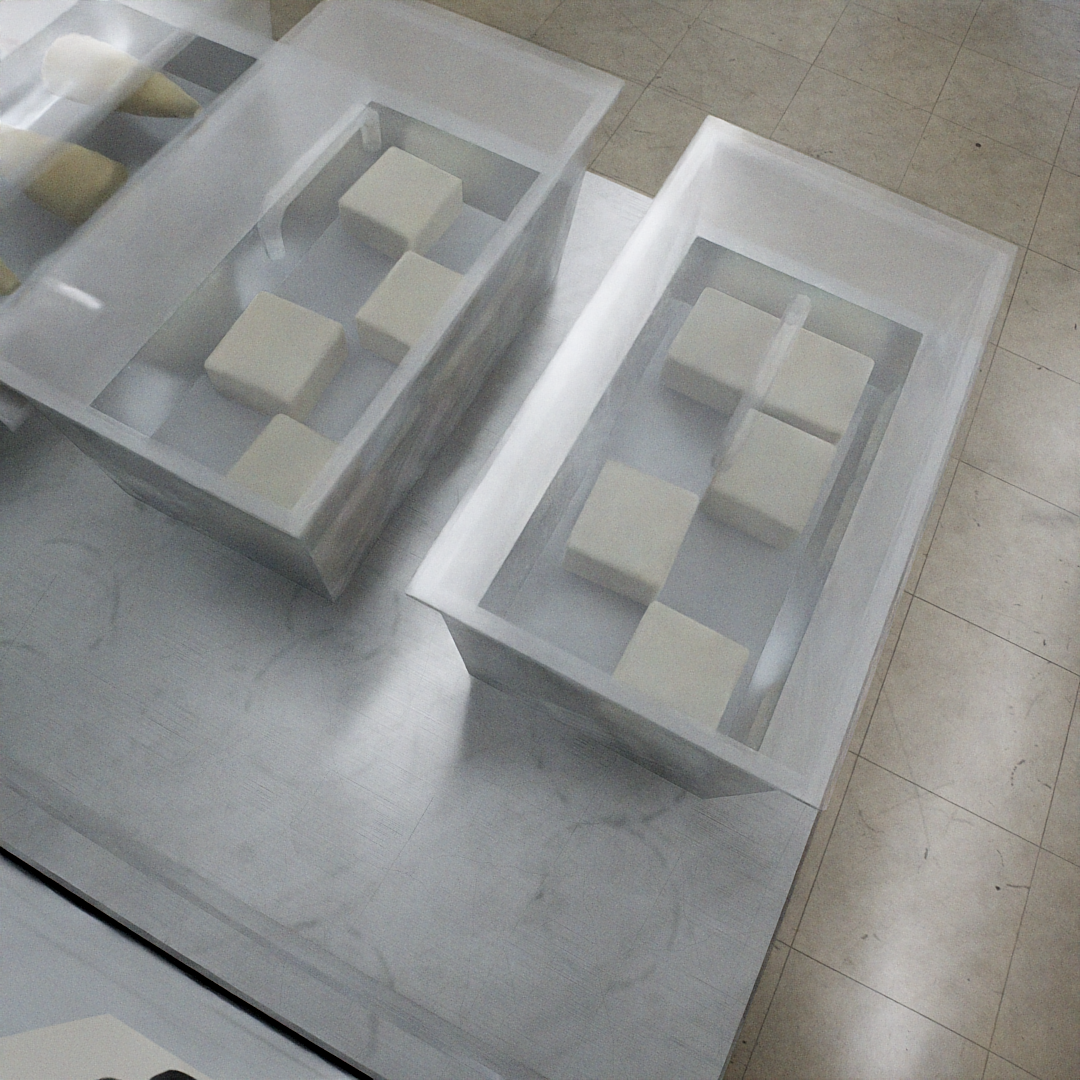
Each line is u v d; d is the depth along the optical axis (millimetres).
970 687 1401
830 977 1200
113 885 356
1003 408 1648
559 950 449
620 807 482
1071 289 1798
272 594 520
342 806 471
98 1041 198
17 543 521
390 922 449
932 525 1525
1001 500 1559
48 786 439
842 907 1242
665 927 458
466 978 440
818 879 1256
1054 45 2161
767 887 470
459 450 573
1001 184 1919
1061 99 2070
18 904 305
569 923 455
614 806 482
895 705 1378
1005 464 1593
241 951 349
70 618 504
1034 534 1533
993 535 1526
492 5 2048
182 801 466
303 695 496
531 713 501
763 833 482
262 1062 287
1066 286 1801
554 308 630
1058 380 1689
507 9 2045
